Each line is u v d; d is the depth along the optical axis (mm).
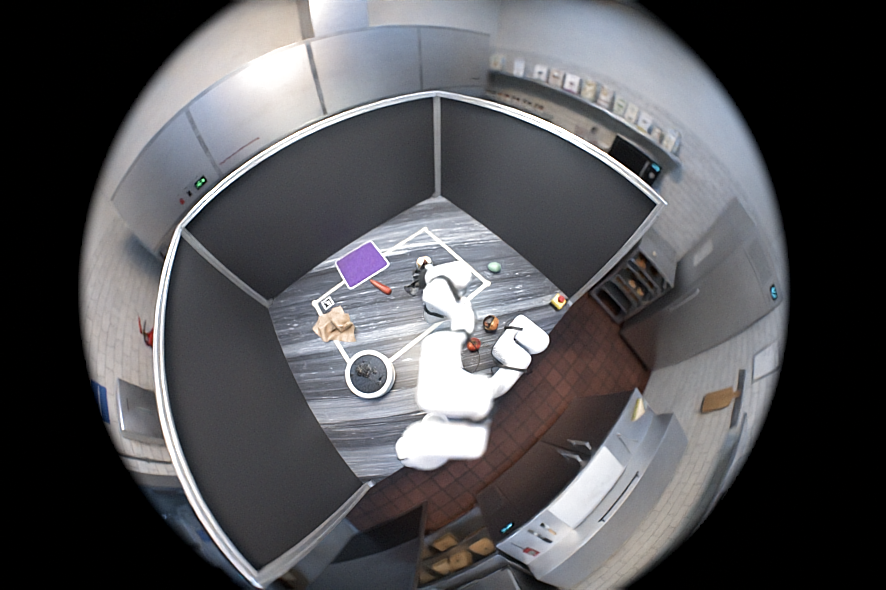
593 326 1943
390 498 1240
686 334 966
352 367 922
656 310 1263
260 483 281
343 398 915
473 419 346
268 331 989
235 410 409
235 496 172
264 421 508
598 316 1994
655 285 1254
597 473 621
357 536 916
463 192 1359
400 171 1212
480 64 1037
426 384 371
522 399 1657
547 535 479
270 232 891
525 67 1331
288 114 704
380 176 1145
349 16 417
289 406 725
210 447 220
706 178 554
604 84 877
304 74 568
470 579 350
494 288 1190
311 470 519
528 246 1196
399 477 1350
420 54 800
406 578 318
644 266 1322
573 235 885
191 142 375
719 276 541
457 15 811
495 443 1483
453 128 1020
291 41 492
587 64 826
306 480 452
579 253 913
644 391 1382
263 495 253
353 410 888
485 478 1327
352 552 645
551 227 972
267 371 746
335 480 579
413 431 368
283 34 395
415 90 1034
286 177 762
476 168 1121
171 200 455
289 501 309
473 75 1114
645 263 1370
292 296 1191
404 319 1113
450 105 902
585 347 1841
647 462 477
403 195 1385
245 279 929
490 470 1362
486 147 957
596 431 871
